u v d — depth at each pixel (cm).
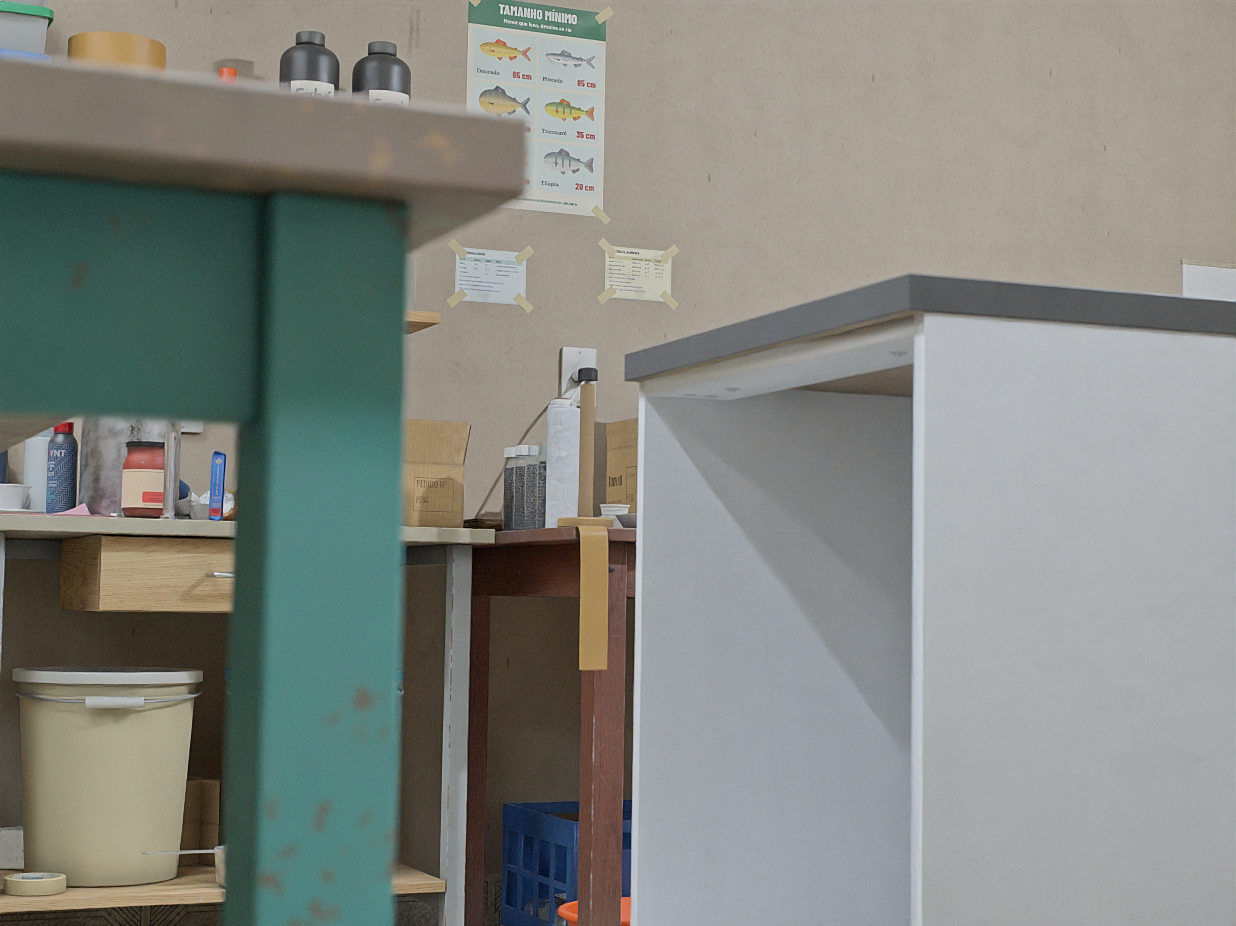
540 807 395.6
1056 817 165.1
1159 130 470.6
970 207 448.6
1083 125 462.1
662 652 216.3
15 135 64.3
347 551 70.4
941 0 448.6
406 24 398.3
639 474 217.7
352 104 68.8
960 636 162.7
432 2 400.7
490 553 379.1
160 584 324.4
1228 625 172.4
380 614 70.7
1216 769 171.1
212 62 382.4
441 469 348.6
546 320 406.6
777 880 219.8
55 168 67.5
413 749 390.5
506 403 402.2
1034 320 167.0
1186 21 475.5
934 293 163.3
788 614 222.1
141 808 329.9
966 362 164.4
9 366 67.5
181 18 380.5
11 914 358.8
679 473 218.2
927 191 444.4
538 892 375.9
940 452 163.0
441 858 343.1
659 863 214.8
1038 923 163.9
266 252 70.7
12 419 165.4
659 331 416.5
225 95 67.0
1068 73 461.2
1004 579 164.5
